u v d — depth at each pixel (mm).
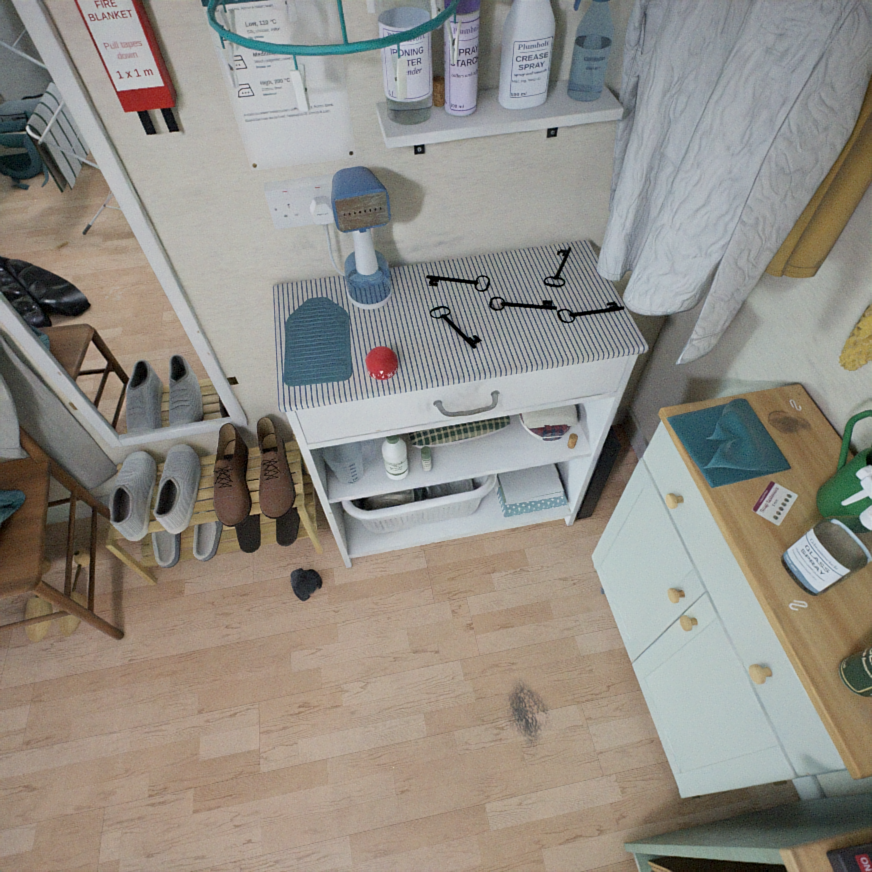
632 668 1640
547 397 1295
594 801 1458
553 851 1401
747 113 807
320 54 633
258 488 1674
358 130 1111
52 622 1761
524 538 1881
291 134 1091
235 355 1519
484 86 1089
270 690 1632
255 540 1778
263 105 1041
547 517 1819
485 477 1739
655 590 1353
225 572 1840
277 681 1645
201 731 1575
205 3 906
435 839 1421
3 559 1397
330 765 1520
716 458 1042
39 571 1385
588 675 1632
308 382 1150
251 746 1551
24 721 1602
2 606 1795
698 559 1131
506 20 949
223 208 1186
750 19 744
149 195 1135
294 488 1662
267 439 1739
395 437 1397
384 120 1034
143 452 1693
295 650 1694
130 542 1910
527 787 1480
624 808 1448
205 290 1338
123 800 1487
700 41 903
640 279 1115
